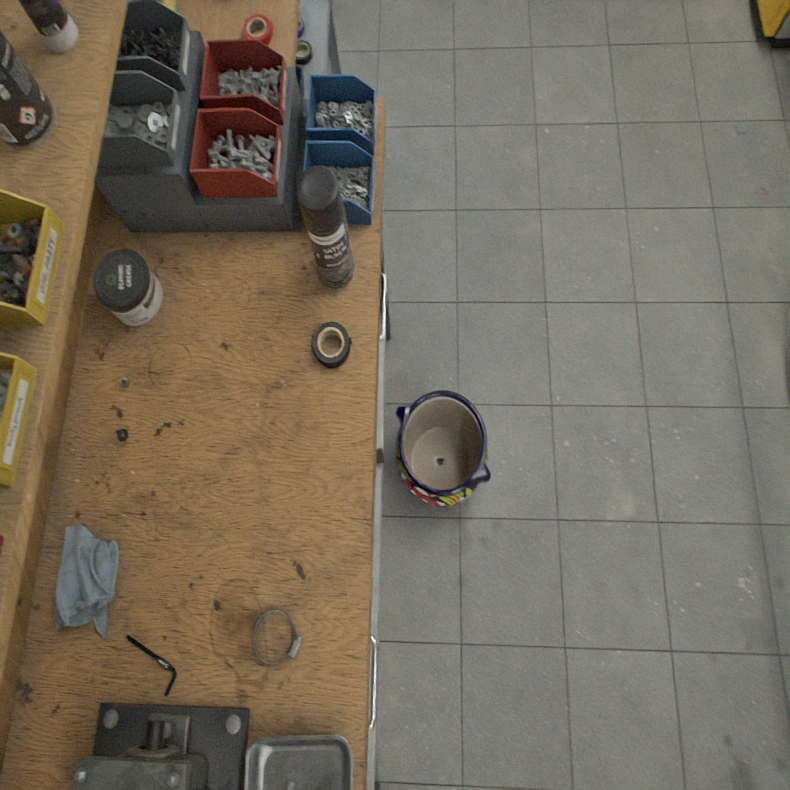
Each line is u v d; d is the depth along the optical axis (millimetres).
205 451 922
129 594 868
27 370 553
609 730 1567
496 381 1853
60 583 854
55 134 644
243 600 857
